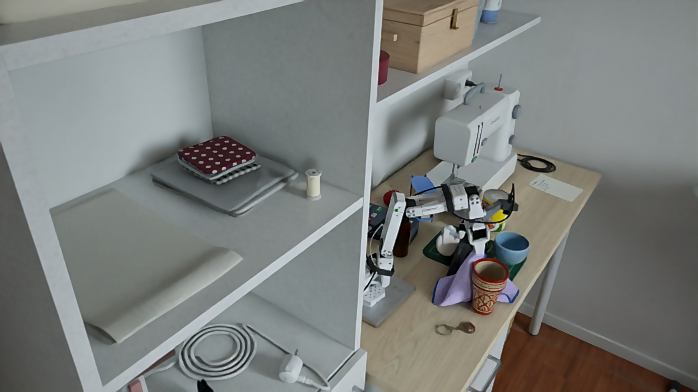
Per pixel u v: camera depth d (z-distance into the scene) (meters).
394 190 1.622
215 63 0.936
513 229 1.537
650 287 1.959
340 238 0.932
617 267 2.002
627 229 1.922
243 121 0.956
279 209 0.820
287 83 0.855
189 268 0.681
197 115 0.976
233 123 0.974
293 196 0.853
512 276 1.353
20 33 0.384
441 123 1.477
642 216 1.872
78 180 0.823
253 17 0.839
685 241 1.822
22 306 0.517
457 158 1.493
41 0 0.411
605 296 2.080
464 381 1.073
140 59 0.842
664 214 1.826
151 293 0.637
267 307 1.135
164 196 0.841
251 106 0.927
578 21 1.737
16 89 0.706
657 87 1.682
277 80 0.865
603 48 1.726
